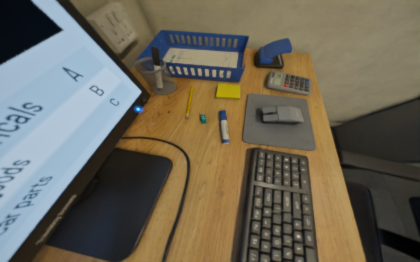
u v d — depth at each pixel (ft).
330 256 0.676
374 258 1.296
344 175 3.074
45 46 0.314
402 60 1.637
